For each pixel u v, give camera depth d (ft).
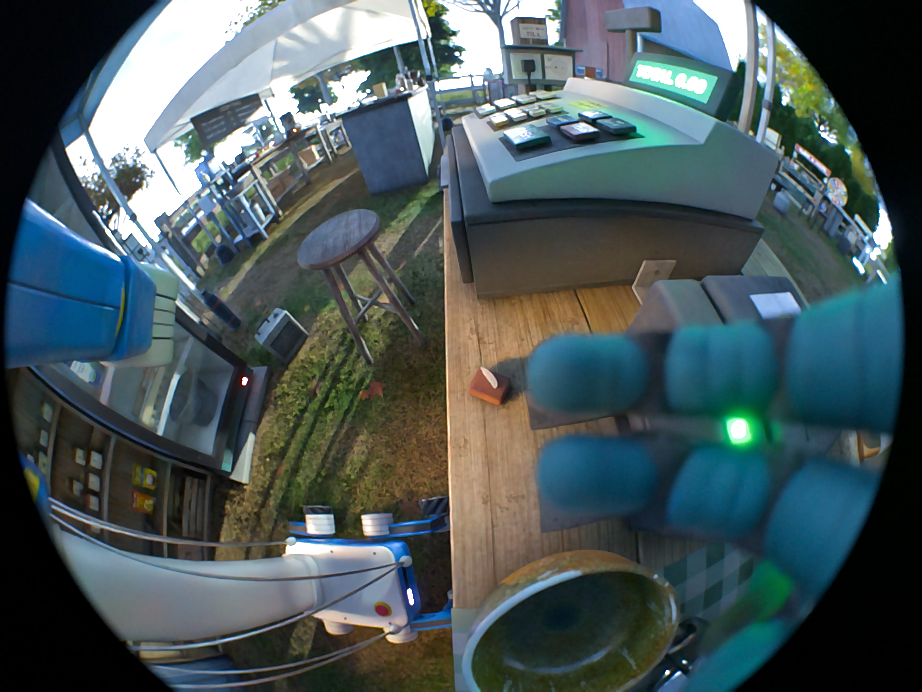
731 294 0.306
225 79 3.798
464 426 0.689
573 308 0.839
